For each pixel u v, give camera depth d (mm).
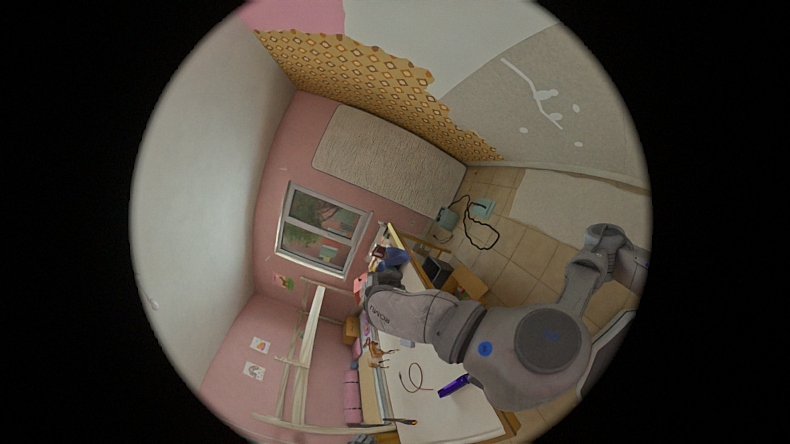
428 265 1548
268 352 1206
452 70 511
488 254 1130
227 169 846
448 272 1298
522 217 911
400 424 253
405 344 517
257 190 1522
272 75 737
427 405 258
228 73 315
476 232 1354
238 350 901
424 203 1845
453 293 1235
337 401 1025
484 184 1436
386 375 524
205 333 543
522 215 915
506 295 821
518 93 406
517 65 267
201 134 400
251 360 920
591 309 230
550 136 484
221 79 297
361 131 1503
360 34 405
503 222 1085
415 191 1787
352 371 1412
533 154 750
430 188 1798
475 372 64
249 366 822
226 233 1070
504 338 60
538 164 793
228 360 662
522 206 936
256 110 856
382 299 148
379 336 774
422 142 1624
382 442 370
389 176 1697
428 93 813
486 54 309
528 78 288
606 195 275
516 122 607
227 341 877
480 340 70
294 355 1418
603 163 242
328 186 1762
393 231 1267
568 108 245
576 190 500
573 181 524
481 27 189
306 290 2071
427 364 382
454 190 1846
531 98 375
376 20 298
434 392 280
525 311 70
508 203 1083
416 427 205
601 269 72
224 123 573
